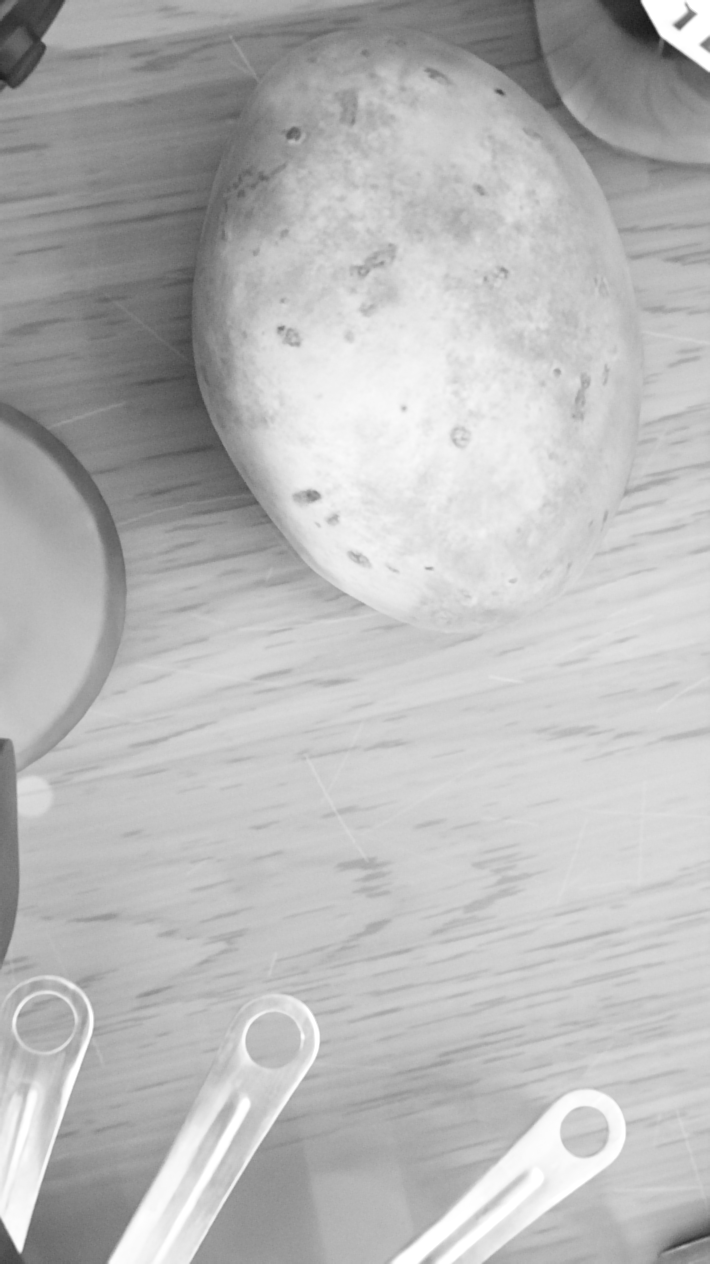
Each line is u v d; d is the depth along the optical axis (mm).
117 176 336
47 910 335
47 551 274
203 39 338
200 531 339
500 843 348
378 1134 345
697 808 354
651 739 353
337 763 343
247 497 340
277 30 340
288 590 341
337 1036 344
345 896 344
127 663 337
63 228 334
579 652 350
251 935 341
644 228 351
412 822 346
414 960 346
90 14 335
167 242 337
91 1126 337
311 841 343
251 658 340
